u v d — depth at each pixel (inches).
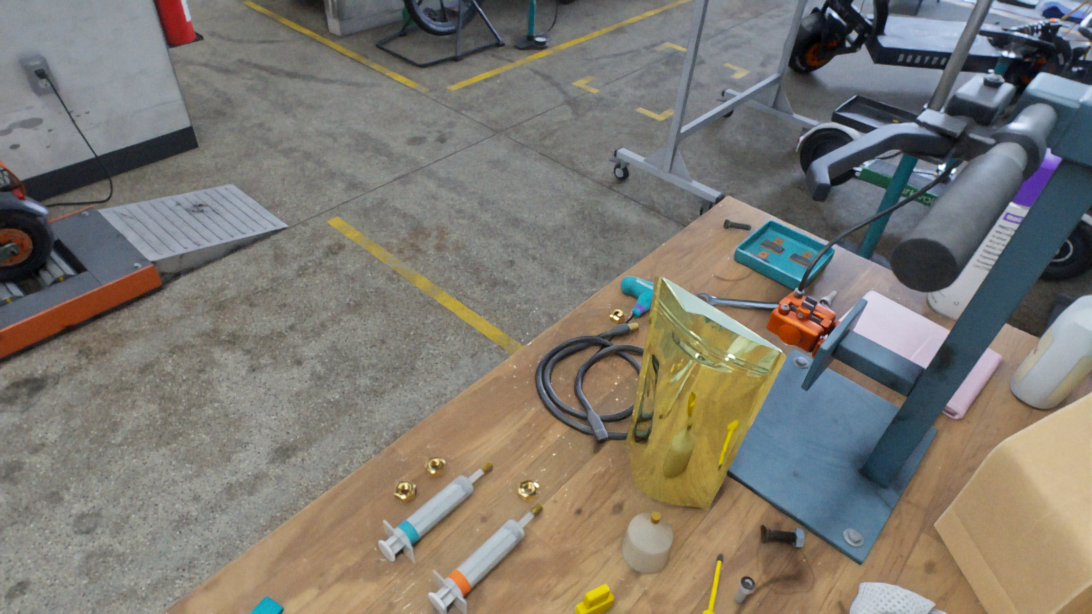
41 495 63.89
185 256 87.80
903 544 25.79
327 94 130.77
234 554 60.57
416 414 73.51
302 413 72.78
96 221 89.96
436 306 86.77
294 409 73.13
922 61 140.11
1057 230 18.79
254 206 100.70
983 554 23.90
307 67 139.64
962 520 24.88
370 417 72.87
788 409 30.16
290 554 24.19
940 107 80.00
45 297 78.51
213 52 142.78
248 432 70.55
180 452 68.28
